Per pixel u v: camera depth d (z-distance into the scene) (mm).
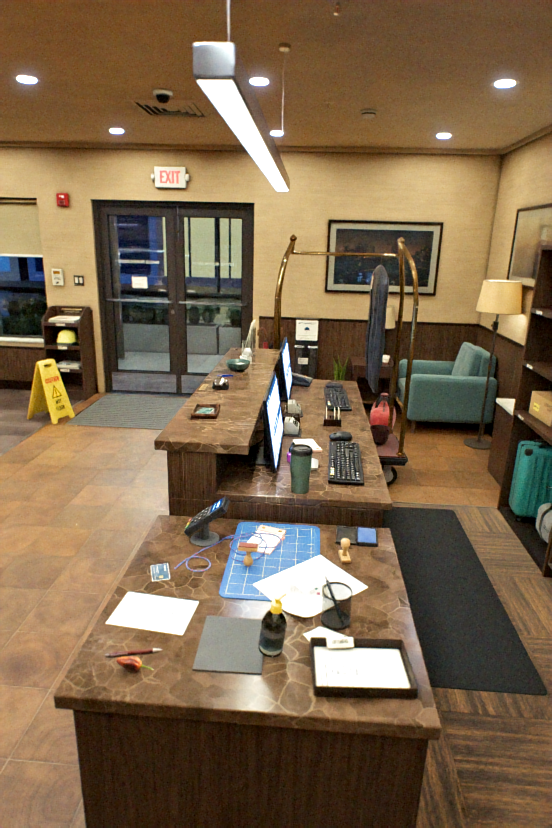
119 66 3141
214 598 1568
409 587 2963
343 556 1767
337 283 5933
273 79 3309
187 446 1946
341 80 3292
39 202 5920
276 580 1655
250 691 1247
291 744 1219
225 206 5837
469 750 2016
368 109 3949
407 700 1234
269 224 5812
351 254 3948
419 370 5905
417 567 3150
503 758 1988
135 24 2521
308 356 6122
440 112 4004
